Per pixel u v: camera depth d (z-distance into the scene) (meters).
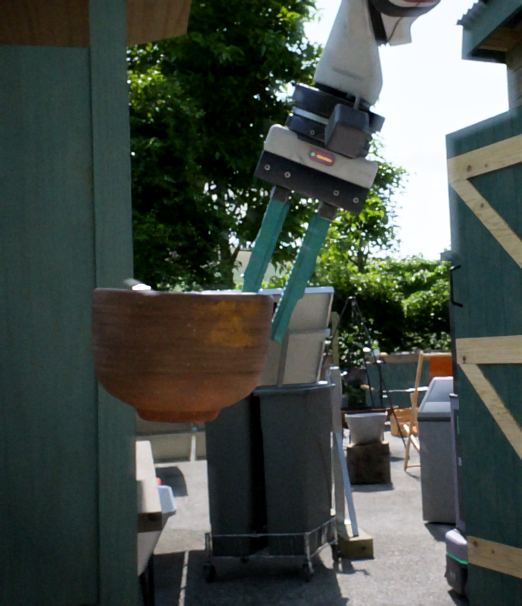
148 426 6.346
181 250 23.313
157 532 3.565
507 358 4.142
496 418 4.211
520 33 4.659
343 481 6.030
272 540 5.231
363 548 5.694
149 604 3.997
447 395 6.700
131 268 1.405
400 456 10.781
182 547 6.287
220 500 5.292
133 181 21.870
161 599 4.976
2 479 1.358
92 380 1.393
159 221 23.263
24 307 1.384
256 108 29.503
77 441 1.382
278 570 5.473
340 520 6.203
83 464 1.381
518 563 4.077
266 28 29.124
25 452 1.367
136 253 21.381
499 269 4.218
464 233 4.449
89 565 1.370
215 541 5.289
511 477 4.143
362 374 10.971
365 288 21.066
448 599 4.674
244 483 5.277
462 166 4.438
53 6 2.359
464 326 4.447
